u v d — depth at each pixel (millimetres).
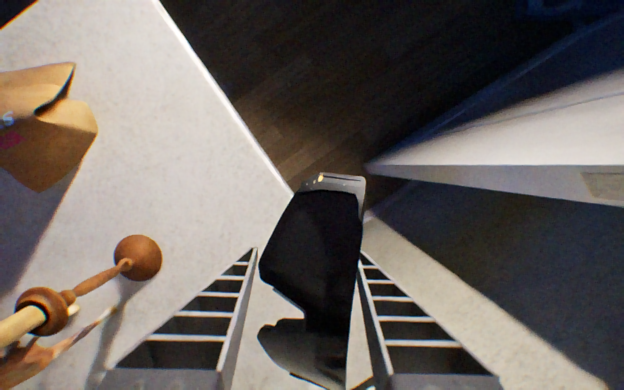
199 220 360
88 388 380
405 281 567
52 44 336
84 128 328
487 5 1071
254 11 1060
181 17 1058
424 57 1087
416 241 686
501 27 1080
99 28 335
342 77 1089
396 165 711
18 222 356
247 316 374
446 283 487
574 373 267
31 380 378
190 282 368
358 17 1068
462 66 1092
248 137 351
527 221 500
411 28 1075
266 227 362
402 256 663
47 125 288
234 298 127
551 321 322
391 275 619
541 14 992
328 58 1081
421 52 1085
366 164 1061
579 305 319
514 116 499
